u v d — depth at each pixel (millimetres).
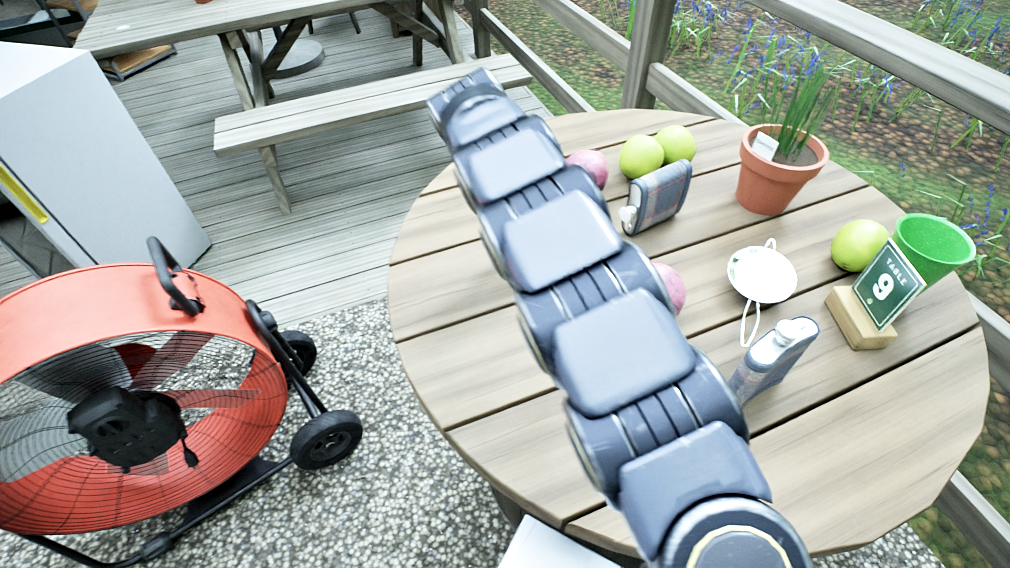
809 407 523
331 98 1965
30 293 899
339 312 1801
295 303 1836
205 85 3100
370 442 1464
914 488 455
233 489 1339
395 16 2327
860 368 545
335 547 1271
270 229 2124
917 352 557
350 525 1307
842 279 634
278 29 3086
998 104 726
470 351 582
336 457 1399
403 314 622
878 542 1220
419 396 547
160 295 978
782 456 483
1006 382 863
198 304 993
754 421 509
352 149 2513
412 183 2300
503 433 512
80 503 1130
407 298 640
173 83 3148
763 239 688
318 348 1698
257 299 1856
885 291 528
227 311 1090
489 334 597
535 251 221
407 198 2227
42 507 1056
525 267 219
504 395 542
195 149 2590
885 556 1197
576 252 216
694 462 180
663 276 554
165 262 934
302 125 1833
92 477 1199
